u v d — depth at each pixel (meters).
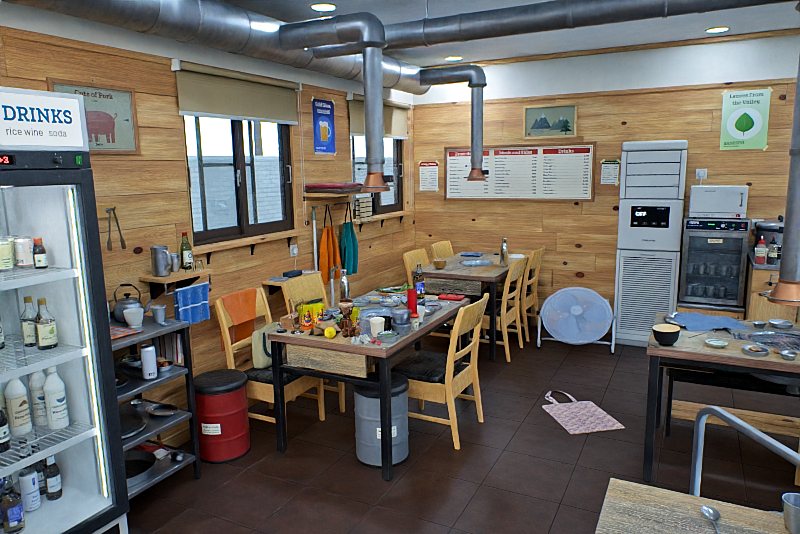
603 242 5.381
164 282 3.071
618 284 5.087
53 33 2.670
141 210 3.152
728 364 2.681
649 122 5.040
